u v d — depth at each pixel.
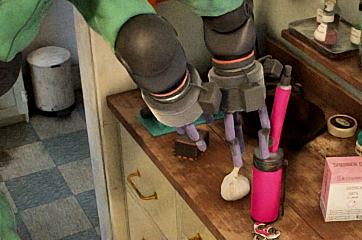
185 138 1.355
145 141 1.414
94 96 1.584
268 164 1.115
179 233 1.447
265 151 1.062
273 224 1.203
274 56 1.697
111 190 1.741
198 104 0.914
